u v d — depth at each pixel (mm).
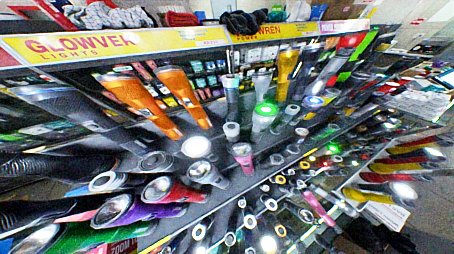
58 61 576
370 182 354
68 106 113
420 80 928
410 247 341
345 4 1229
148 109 149
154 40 707
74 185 170
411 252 327
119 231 156
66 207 127
